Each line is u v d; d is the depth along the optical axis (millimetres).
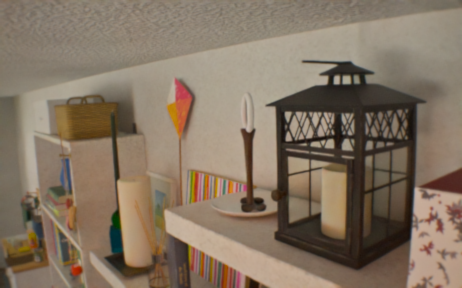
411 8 535
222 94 1022
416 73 591
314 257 525
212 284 1066
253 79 916
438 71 560
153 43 855
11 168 4789
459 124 543
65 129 1378
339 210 544
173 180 1269
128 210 1151
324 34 733
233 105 989
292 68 812
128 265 1190
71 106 1328
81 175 1309
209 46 962
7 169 4758
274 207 753
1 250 4757
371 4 516
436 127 574
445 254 363
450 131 556
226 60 992
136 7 497
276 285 530
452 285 358
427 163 593
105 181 1363
